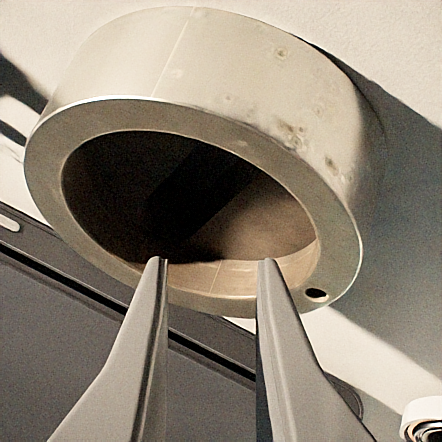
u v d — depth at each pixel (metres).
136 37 0.171
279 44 0.168
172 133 0.164
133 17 0.176
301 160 0.160
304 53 0.170
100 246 0.203
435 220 0.203
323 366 0.272
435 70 0.169
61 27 0.189
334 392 0.127
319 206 0.169
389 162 0.192
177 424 0.296
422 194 0.197
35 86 0.207
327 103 0.168
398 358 0.255
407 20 0.162
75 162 0.192
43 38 0.194
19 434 0.351
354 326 0.249
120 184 0.200
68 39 0.192
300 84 0.166
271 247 0.202
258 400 0.151
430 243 0.210
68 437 0.119
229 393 0.265
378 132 0.181
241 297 0.203
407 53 0.167
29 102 0.213
